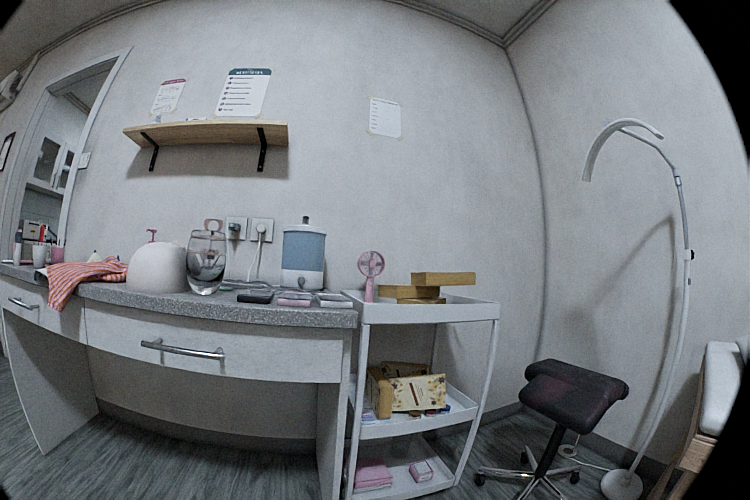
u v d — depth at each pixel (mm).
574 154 888
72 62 615
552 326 1036
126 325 353
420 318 566
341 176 938
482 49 1158
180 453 674
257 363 402
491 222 1064
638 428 344
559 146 983
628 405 450
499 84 1153
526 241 1110
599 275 774
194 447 744
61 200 1651
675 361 250
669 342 340
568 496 359
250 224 871
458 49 1109
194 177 833
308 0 944
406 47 1033
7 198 523
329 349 426
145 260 390
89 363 688
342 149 943
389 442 895
